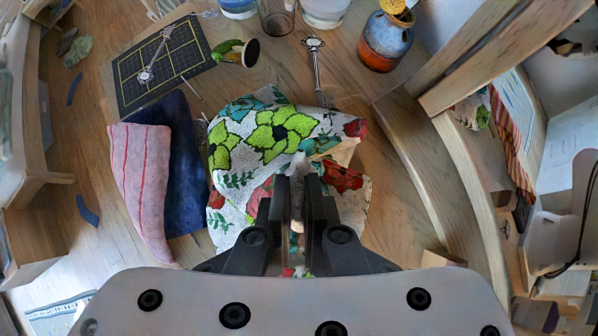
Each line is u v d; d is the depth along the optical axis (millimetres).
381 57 228
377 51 223
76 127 1288
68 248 1208
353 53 273
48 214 1192
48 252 1037
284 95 284
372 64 251
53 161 1311
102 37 1356
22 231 913
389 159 252
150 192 263
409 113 235
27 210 1024
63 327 1171
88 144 1245
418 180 227
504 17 63
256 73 294
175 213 272
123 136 279
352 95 268
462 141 165
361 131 160
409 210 240
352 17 279
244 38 303
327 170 258
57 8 1361
